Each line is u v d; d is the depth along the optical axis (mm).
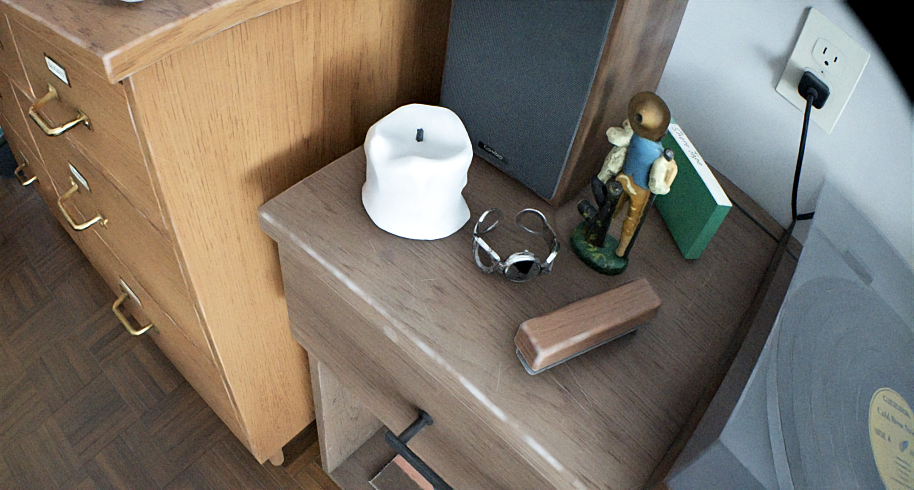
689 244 394
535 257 364
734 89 403
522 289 383
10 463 1032
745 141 434
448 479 507
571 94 324
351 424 869
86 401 1104
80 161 567
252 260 543
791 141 386
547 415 340
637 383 352
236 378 675
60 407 1095
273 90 401
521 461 381
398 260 391
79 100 417
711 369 360
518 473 396
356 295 382
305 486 1040
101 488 1021
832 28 258
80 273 1258
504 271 374
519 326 369
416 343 363
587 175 414
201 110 365
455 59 376
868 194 338
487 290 382
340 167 435
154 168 375
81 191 678
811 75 306
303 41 381
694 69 425
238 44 341
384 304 374
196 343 673
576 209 424
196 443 1071
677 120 487
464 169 354
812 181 392
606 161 342
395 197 367
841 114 315
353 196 419
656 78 378
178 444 1069
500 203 421
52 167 772
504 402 344
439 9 452
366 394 525
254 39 347
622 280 392
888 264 356
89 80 361
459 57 371
